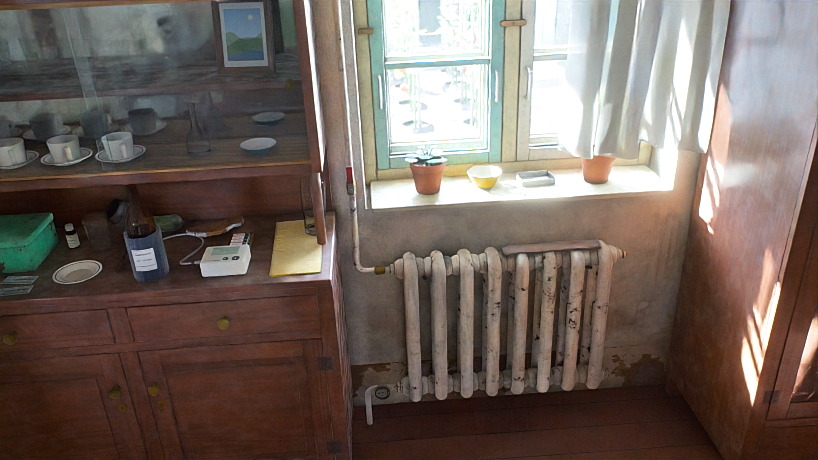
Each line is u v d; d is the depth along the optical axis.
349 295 2.451
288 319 1.946
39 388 2.004
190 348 1.970
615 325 2.583
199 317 1.925
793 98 1.758
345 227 2.329
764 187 1.911
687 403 2.621
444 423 2.575
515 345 2.387
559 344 2.516
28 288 1.894
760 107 1.907
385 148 2.420
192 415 2.084
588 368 2.477
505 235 2.381
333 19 2.022
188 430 2.109
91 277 1.911
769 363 1.981
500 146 2.443
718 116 2.137
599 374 2.461
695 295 2.370
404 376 2.631
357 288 2.440
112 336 1.935
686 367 2.479
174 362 1.988
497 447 2.455
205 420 2.096
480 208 2.328
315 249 2.033
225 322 1.899
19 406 2.029
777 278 1.878
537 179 2.409
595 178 2.343
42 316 1.892
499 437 2.499
